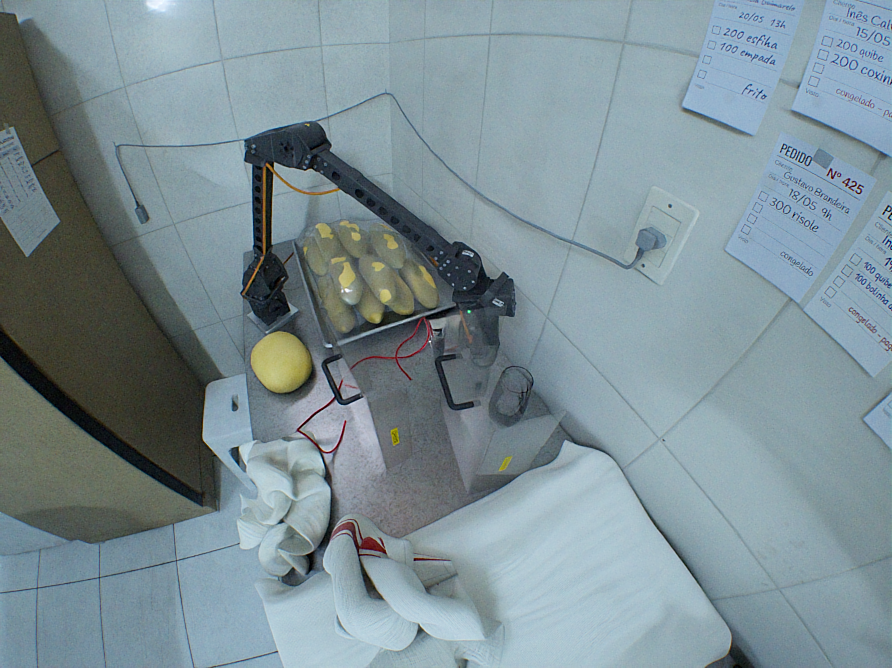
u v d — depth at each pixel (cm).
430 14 65.1
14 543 60.4
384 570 34.4
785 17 14.2
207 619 79.0
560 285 60.3
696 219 32.6
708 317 34.7
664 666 27.1
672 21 24.3
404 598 29.5
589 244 50.5
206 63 70.1
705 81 24.5
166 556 92.2
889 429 14.9
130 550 89.3
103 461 61.5
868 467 17.0
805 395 24.1
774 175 22.4
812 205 19.8
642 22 27.4
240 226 111.4
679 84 27.6
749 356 30.3
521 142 56.6
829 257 19.5
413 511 55.2
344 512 54.1
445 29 62.6
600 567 39.3
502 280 63.2
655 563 38.8
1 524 52.6
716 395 35.6
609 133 39.4
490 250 79.4
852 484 18.6
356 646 31.2
